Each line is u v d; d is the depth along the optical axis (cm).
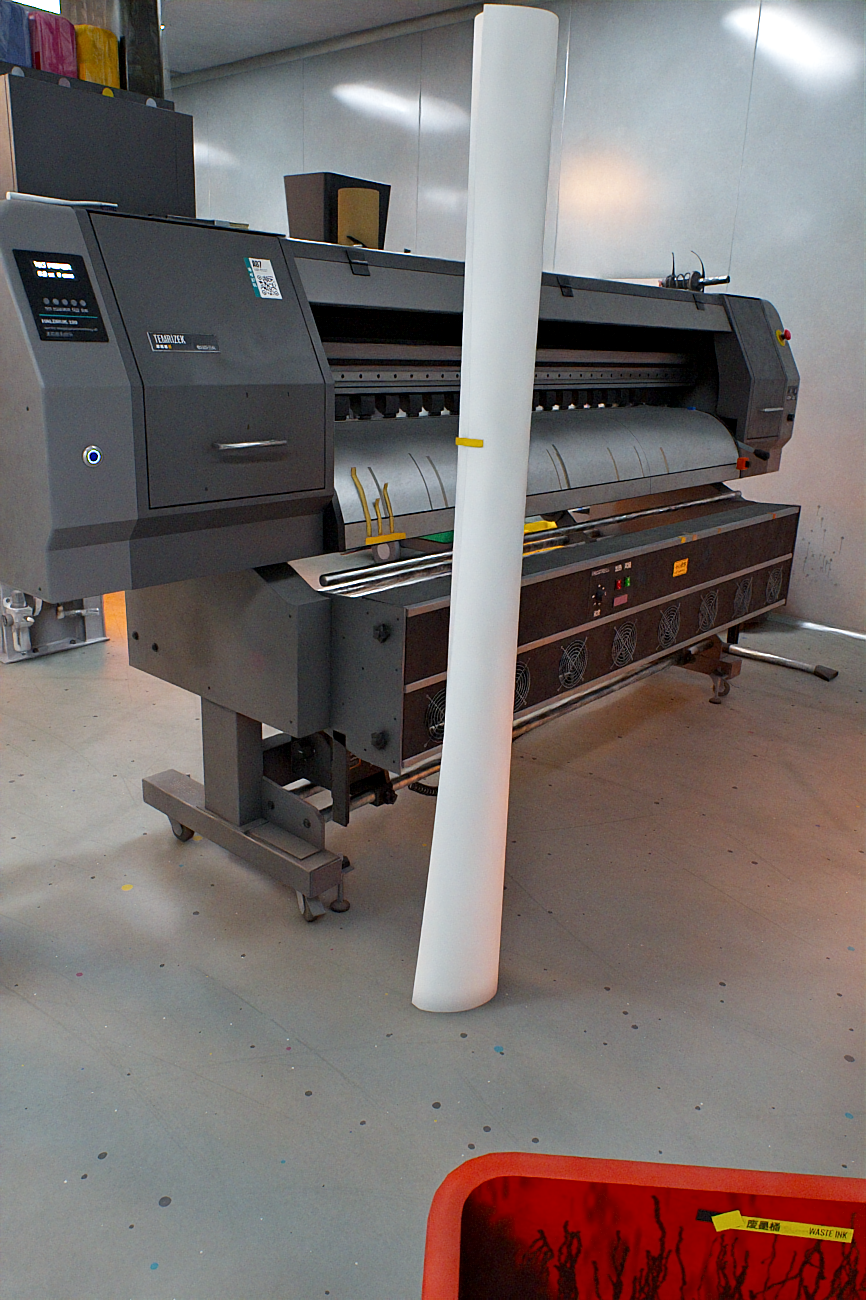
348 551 549.0
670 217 454.3
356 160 573.9
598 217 478.5
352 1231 137.0
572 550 236.7
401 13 514.4
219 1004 182.3
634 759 297.5
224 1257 132.5
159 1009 180.3
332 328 245.4
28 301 142.0
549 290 245.2
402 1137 153.5
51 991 184.1
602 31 458.0
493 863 177.0
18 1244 133.2
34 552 152.2
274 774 226.2
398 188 557.3
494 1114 158.7
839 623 440.0
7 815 249.3
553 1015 182.7
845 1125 159.2
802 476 437.8
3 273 141.2
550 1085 165.4
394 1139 153.0
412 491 206.9
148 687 342.1
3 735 297.7
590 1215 103.9
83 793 262.6
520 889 224.4
